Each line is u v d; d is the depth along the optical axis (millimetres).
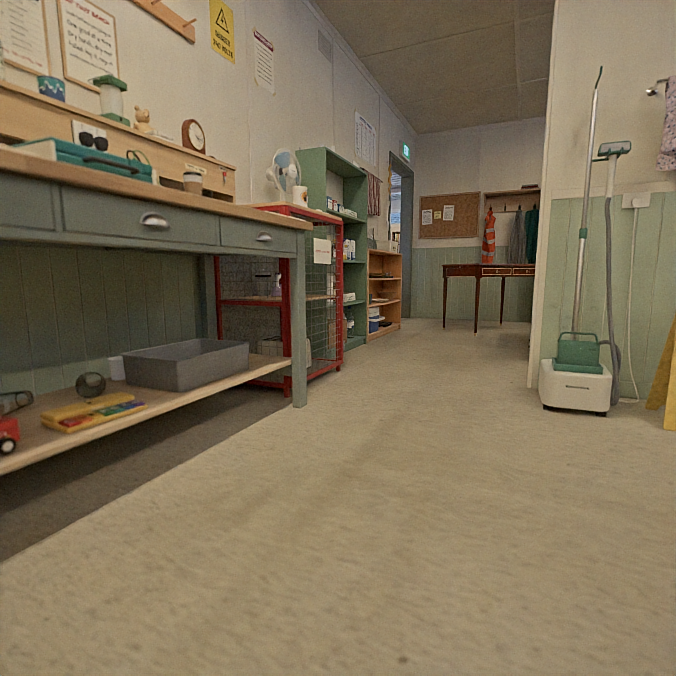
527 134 5323
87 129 1370
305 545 990
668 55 1903
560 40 2066
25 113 1210
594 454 1487
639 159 2003
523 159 5382
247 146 2468
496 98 4649
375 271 4677
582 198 2120
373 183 4229
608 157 2053
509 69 3992
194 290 2140
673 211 1974
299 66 2945
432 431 1709
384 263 4882
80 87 1546
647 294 2063
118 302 1743
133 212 1095
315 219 2378
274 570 907
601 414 1875
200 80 2092
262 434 1680
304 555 955
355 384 2444
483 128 5514
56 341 1521
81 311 1604
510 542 1000
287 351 2142
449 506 1156
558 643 726
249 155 2490
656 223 2007
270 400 2136
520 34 3411
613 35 1976
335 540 1009
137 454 1495
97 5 1586
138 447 1556
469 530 1047
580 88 2060
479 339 4131
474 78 4174
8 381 1386
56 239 923
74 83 1525
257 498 1199
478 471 1361
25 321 1422
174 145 1703
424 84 4303
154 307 1915
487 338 4194
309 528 1057
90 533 1038
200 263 2132
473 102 4756
